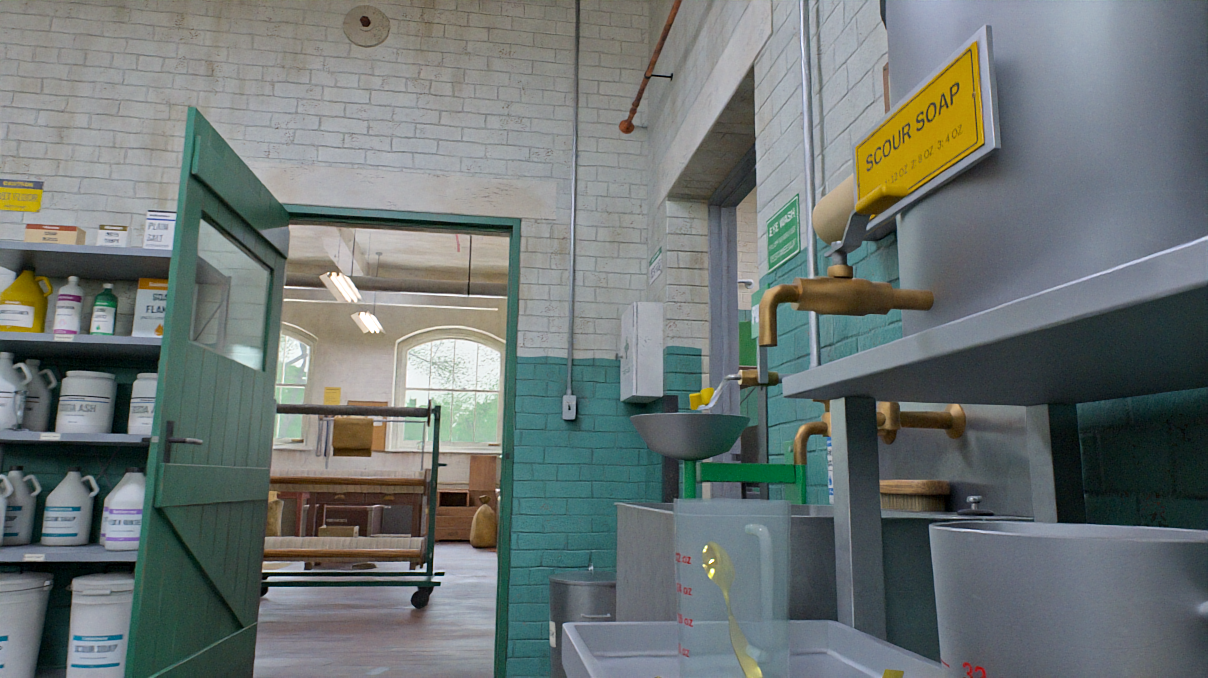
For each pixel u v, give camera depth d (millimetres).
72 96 3448
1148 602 261
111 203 3395
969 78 607
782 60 2043
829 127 1738
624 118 3814
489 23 3794
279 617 5033
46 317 3280
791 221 1929
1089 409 958
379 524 9264
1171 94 558
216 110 3530
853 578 875
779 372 1976
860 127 1590
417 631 4647
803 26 1815
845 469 899
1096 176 567
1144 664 259
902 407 1347
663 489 3159
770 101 2121
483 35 3779
